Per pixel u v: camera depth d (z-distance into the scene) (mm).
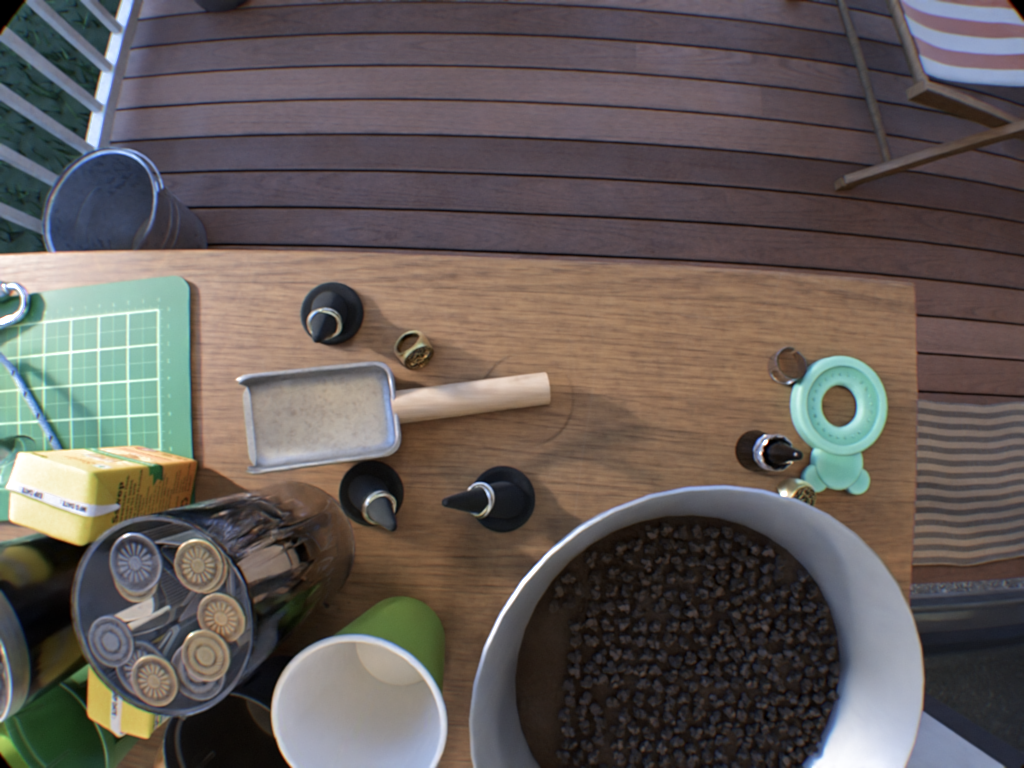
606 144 1267
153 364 370
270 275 377
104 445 367
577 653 309
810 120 1272
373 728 307
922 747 532
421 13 1288
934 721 586
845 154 1267
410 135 1278
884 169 1157
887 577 267
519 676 312
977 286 1249
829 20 1290
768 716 305
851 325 375
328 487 369
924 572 1209
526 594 279
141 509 310
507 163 1264
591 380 373
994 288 1249
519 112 1272
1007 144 1272
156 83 1280
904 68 1283
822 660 312
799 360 369
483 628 363
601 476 369
